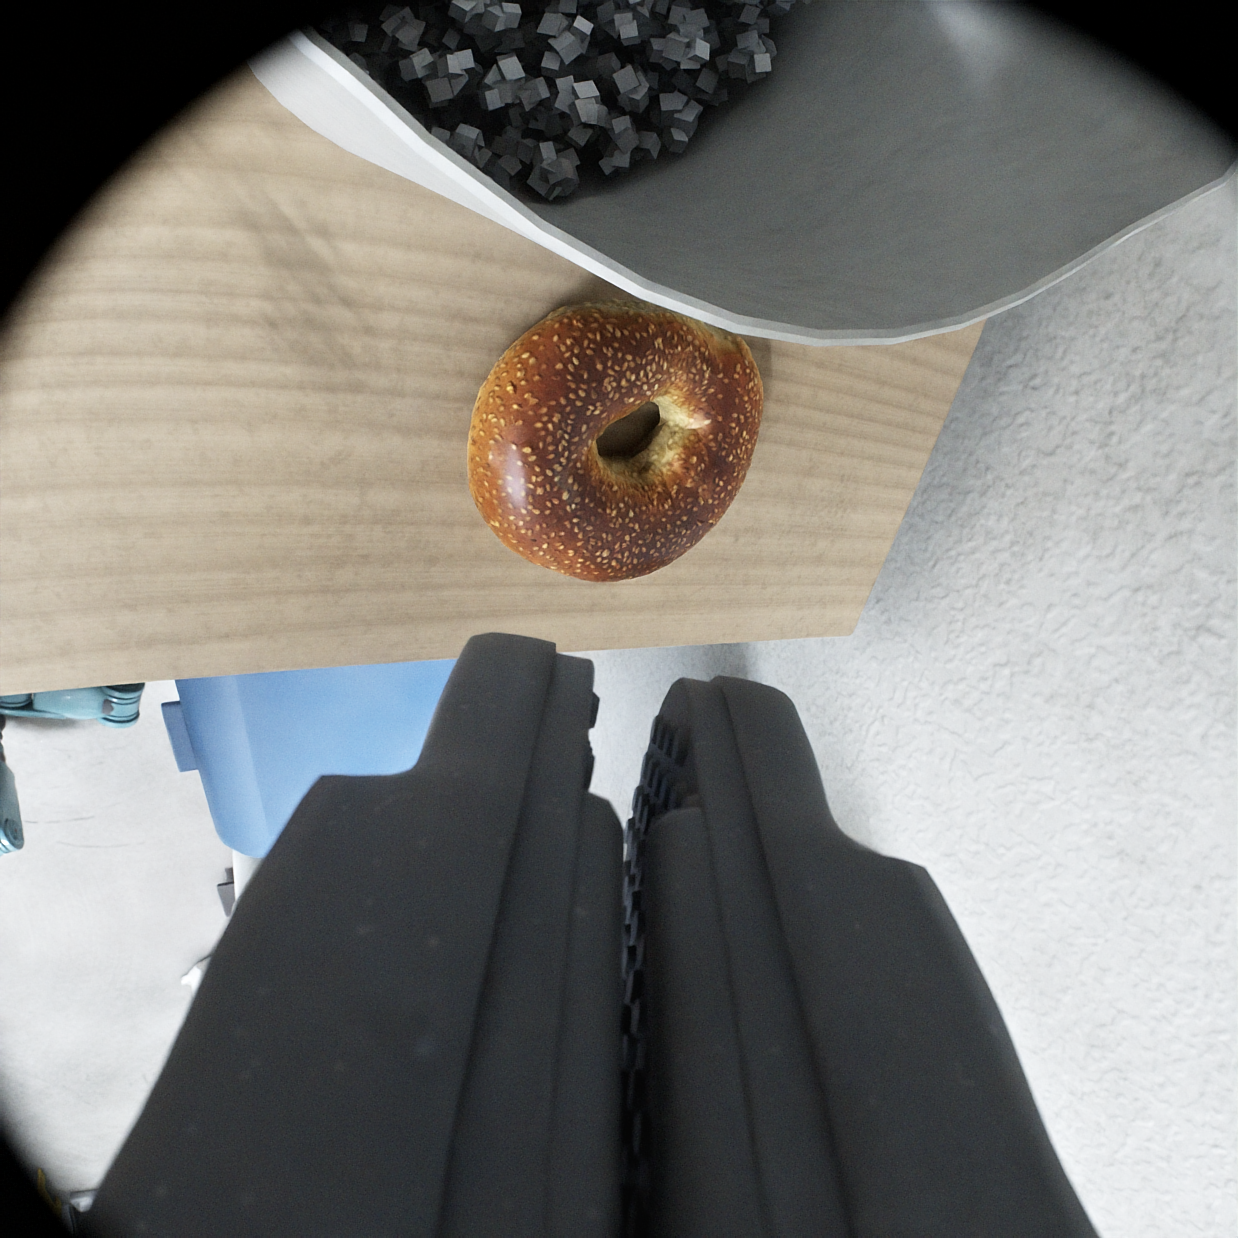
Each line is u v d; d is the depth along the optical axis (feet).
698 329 0.706
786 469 0.947
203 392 0.563
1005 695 1.125
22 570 0.561
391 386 0.644
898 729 1.320
